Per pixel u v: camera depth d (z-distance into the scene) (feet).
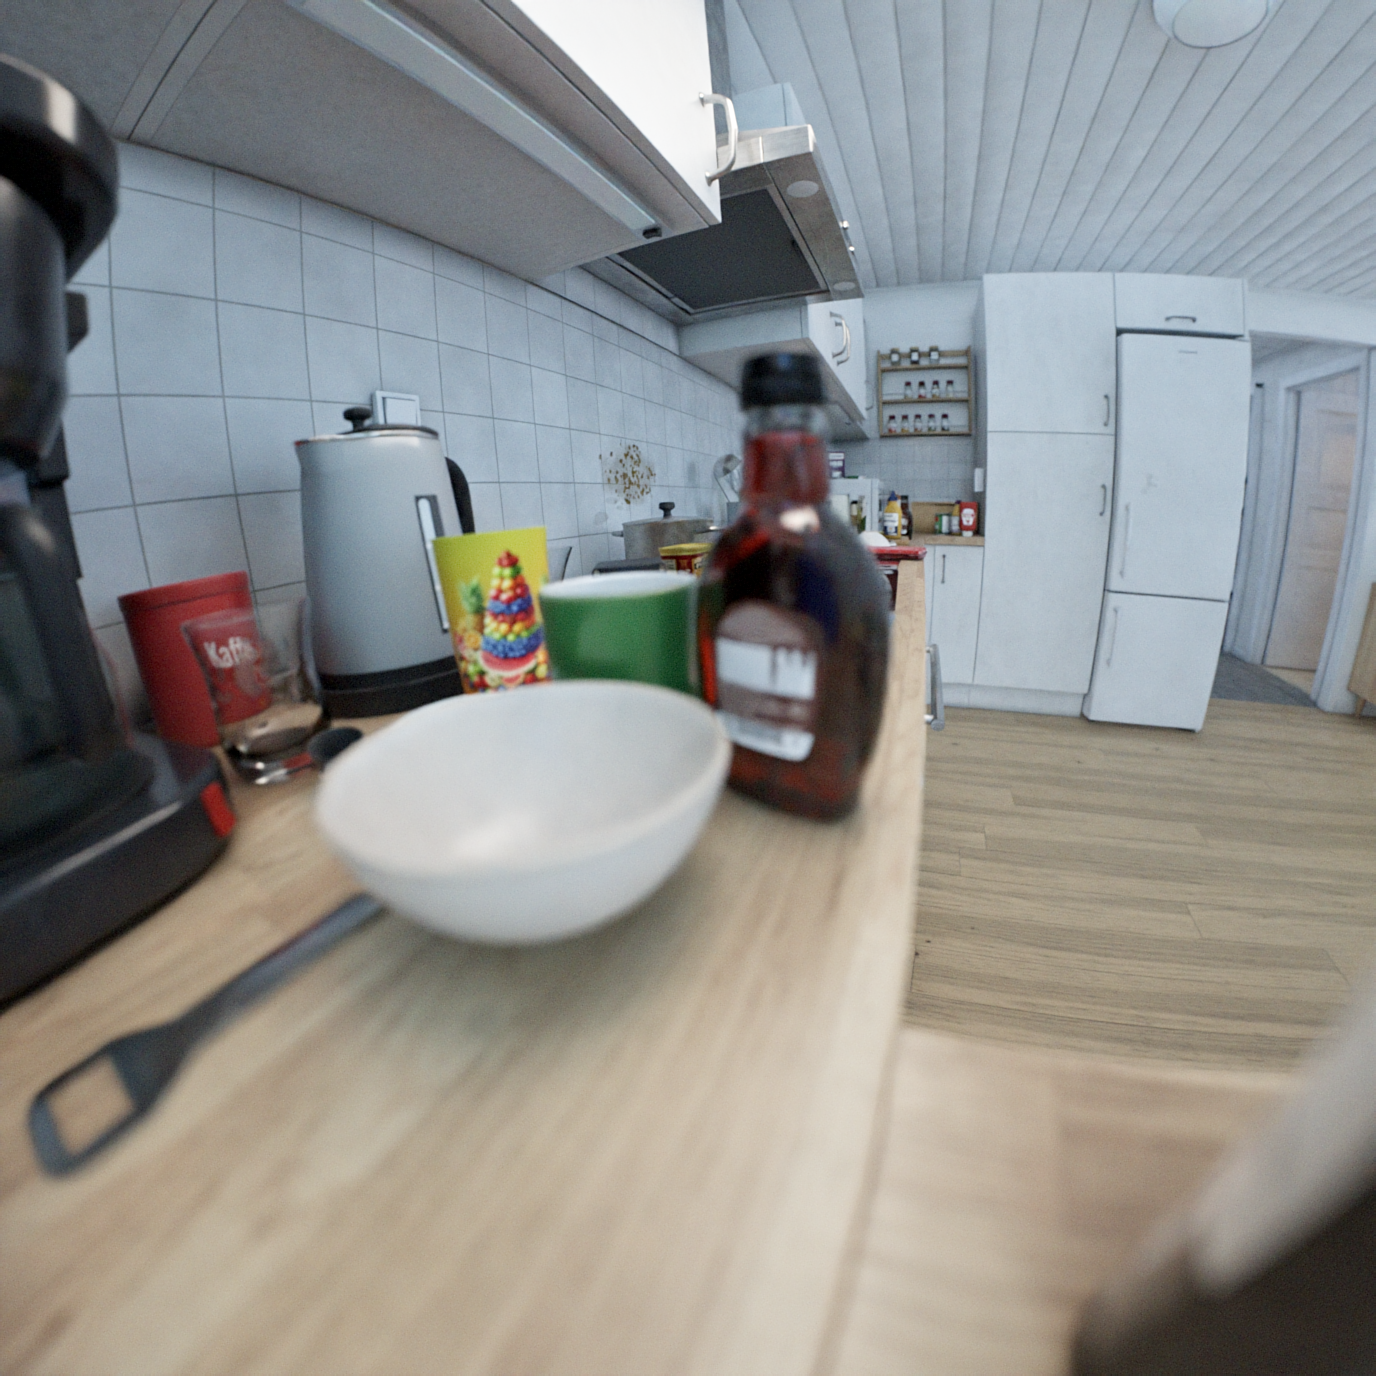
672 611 0.782
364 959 0.495
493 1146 0.317
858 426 8.119
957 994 3.436
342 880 0.624
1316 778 5.125
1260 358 8.471
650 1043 0.408
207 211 1.090
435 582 1.292
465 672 1.149
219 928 0.518
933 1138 0.302
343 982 0.462
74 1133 0.252
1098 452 6.491
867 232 6.405
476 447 2.366
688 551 2.264
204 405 1.265
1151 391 5.711
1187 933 3.457
